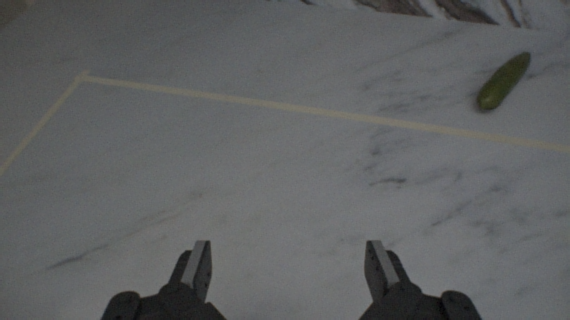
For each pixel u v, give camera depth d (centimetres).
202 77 65.1
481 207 46.9
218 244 46.1
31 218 49.9
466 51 65.1
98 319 41.5
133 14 78.8
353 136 55.1
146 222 48.6
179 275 17.8
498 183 48.8
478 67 62.4
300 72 64.3
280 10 76.1
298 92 61.3
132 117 60.3
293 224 47.1
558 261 42.1
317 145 54.5
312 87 61.8
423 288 41.4
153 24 76.0
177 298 15.5
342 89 61.1
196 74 65.6
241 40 70.8
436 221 46.1
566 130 53.3
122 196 51.2
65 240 47.7
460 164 51.0
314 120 57.4
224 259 44.9
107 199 51.1
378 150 53.3
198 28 74.1
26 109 63.1
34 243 47.6
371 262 19.3
